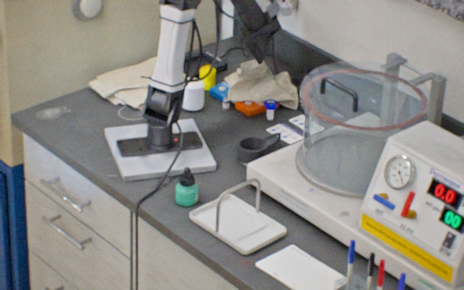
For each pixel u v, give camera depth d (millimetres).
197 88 3307
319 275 2770
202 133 3256
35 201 3403
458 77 3138
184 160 3111
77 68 3467
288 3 3288
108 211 3133
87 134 3231
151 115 3129
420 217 2693
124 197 3006
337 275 2773
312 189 2946
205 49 3644
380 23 3282
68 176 3227
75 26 3403
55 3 3328
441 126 3205
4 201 3536
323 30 3452
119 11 3482
